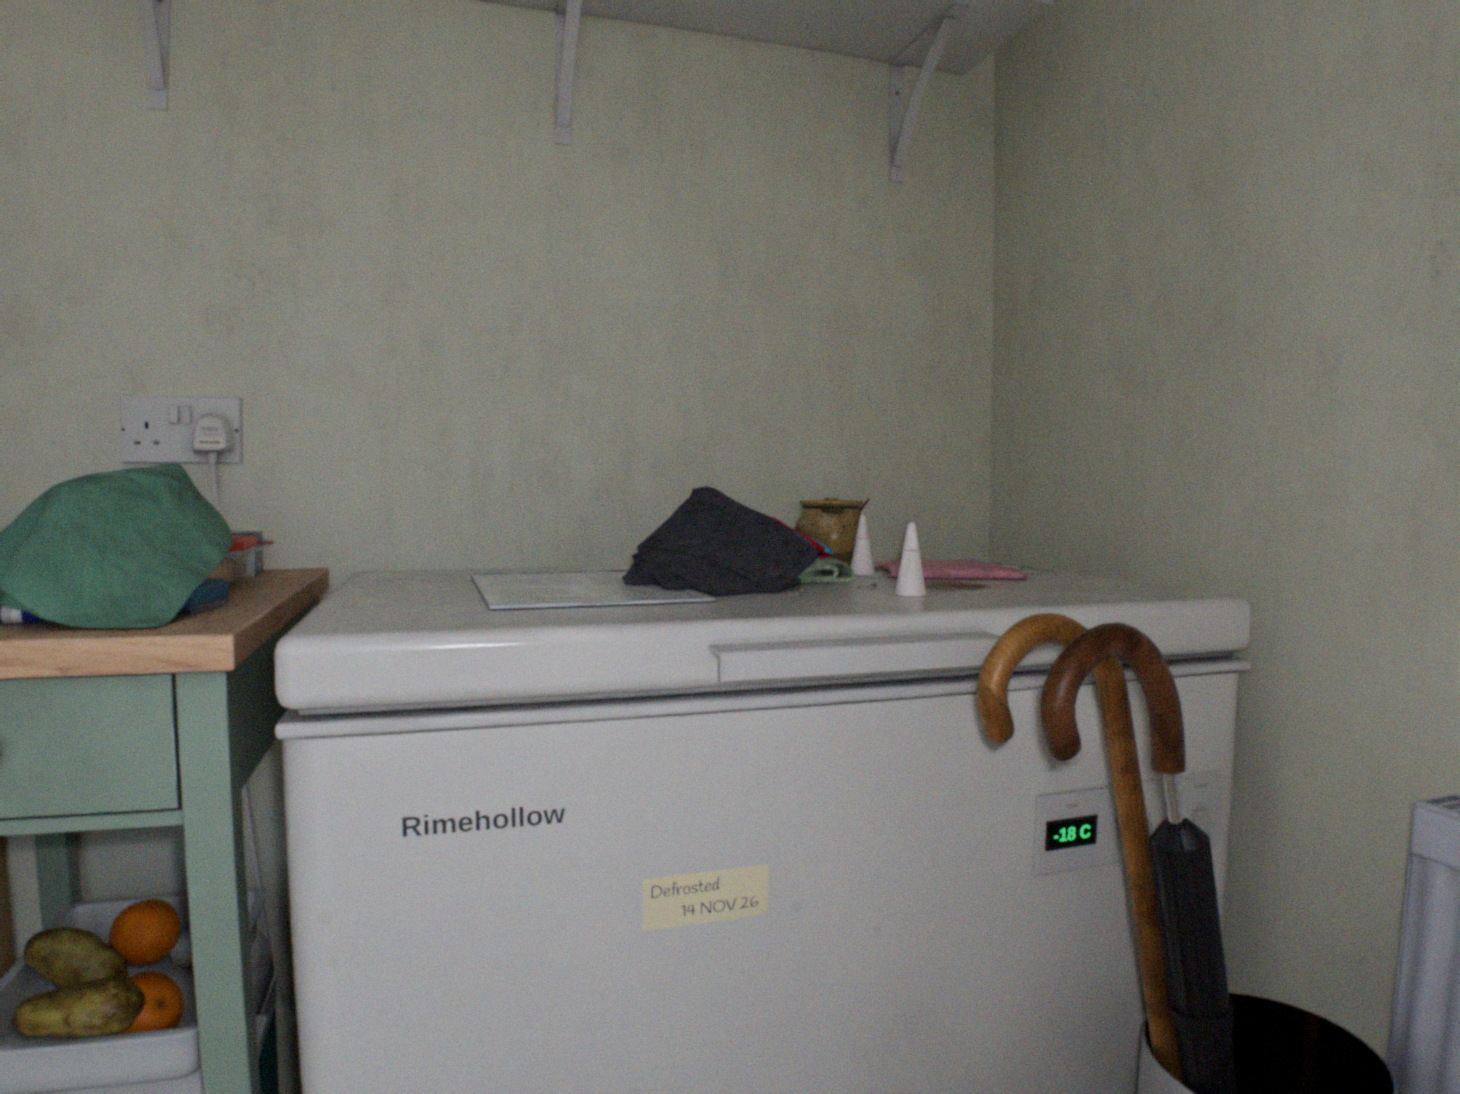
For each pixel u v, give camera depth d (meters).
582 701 0.736
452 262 1.225
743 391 1.358
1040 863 0.853
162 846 1.157
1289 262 0.935
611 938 0.735
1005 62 1.422
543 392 1.272
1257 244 0.974
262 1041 0.978
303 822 0.663
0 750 0.628
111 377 1.110
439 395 1.231
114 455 1.116
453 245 1.224
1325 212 0.891
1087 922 0.878
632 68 1.281
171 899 1.034
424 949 0.691
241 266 1.147
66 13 1.066
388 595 0.896
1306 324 0.918
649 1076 0.752
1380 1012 0.834
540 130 1.249
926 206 1.430
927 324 1.442
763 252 1.355
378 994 0.682
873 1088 0.817
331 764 0.664
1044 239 1.341
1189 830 0.669
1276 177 0.946
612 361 1.298
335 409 1.192
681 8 1.235
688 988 0.757
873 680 0.807
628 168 1.288
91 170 1.087
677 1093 0.760
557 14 1.241
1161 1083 0.723
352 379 1.196
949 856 0.825
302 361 1.177
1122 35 1.165
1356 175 0.856
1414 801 0.809
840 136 1.380
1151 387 1.138
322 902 0.667
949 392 1.461
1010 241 1.424
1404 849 0.818
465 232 1.228
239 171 1.139
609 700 0.741
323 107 1.164
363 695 0.665
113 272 1.103
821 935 0.791
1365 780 0.858
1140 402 1.157
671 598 0.854
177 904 1.036
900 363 1.432
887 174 1.407
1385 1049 0.827
